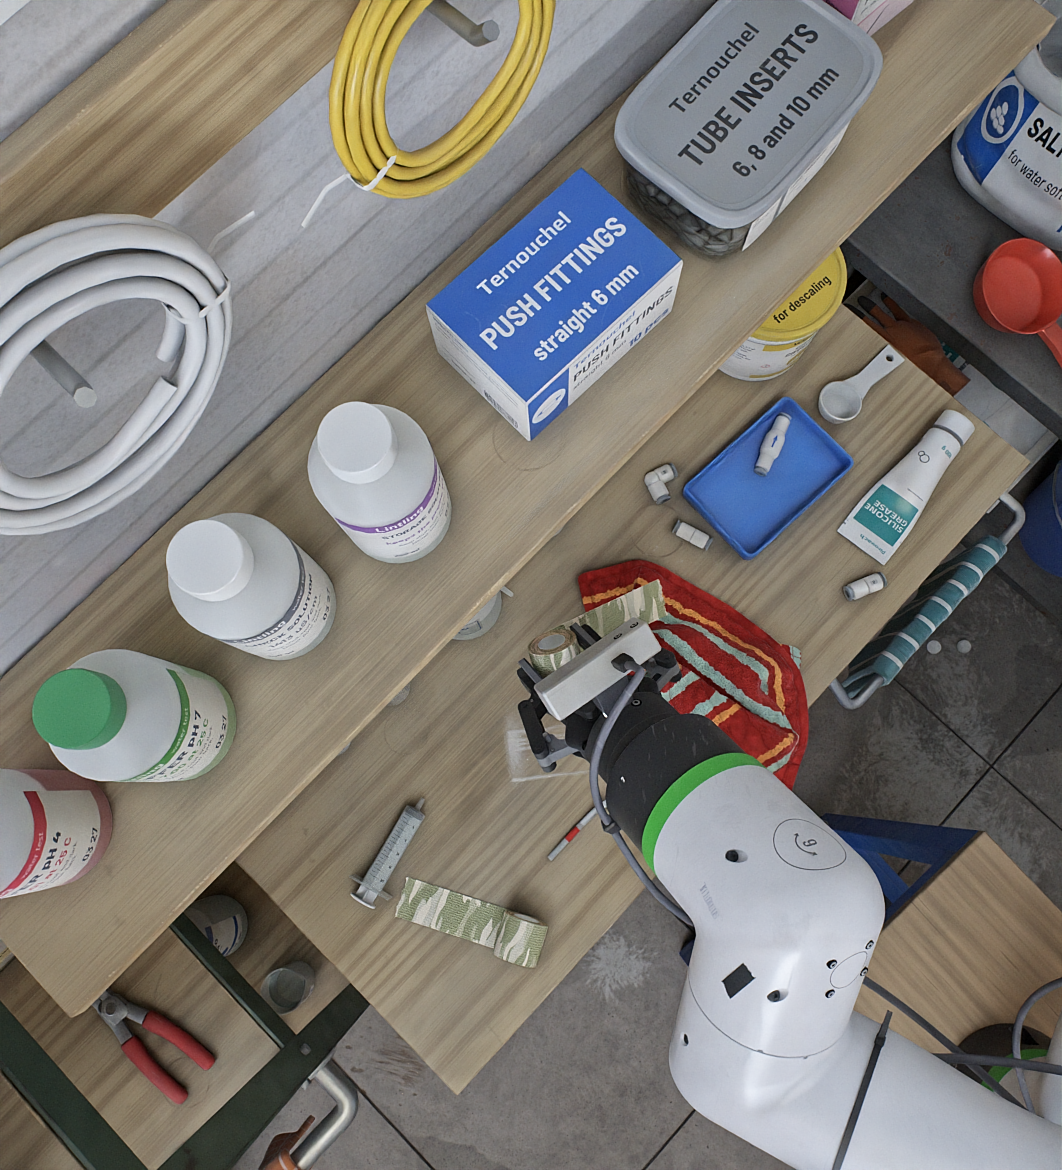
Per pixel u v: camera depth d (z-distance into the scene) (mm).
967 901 1130
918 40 645
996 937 1123
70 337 417
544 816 971
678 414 1050
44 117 323
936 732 1873
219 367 427
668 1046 1770
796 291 942
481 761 982
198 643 572
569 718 777
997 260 1289
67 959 539
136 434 410
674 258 551
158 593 578
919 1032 1104
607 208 557
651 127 567
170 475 559
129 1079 946
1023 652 1901
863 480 1035
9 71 311
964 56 643
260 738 561
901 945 1122
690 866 620
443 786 977
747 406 1051
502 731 987
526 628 1007
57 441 460
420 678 998
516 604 1012
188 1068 948
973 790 1852
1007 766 1860
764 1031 597
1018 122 1179
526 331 543
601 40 578
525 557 582
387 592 577
